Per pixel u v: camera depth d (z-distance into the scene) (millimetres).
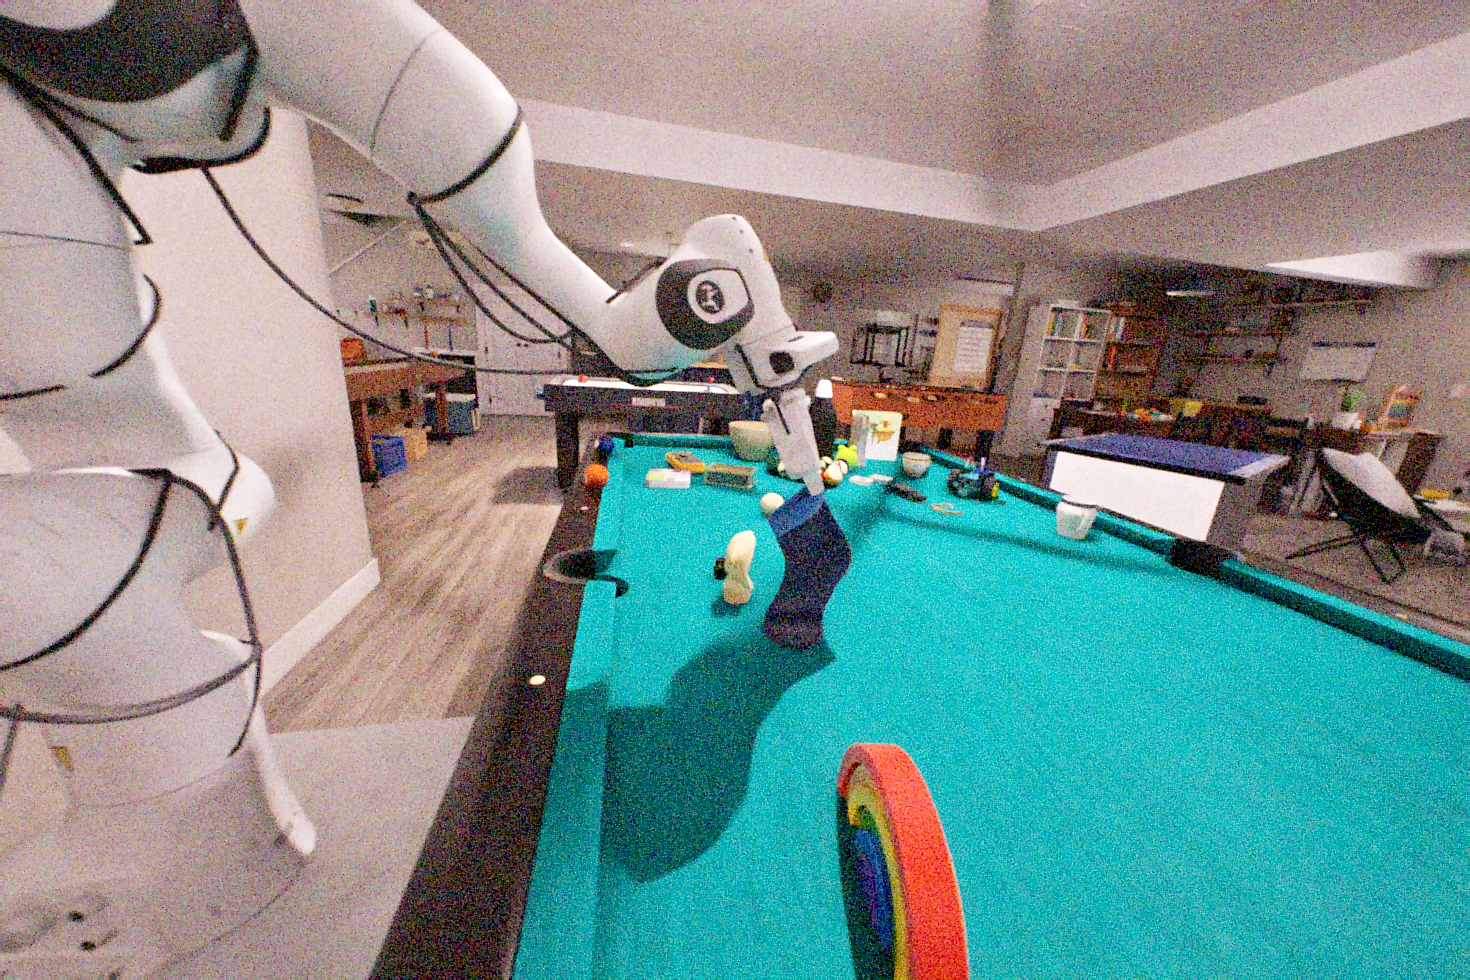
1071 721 593
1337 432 4540
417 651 1874
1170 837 453
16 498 302
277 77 337
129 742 375
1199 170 2640
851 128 2909
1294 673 726
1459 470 4527
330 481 1982
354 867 492
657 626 728
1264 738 588
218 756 418
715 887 384
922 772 504
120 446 374
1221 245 3721
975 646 736
